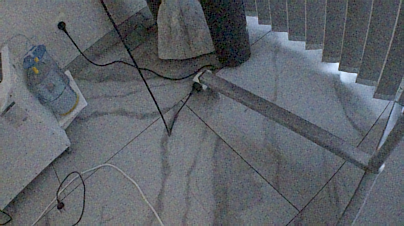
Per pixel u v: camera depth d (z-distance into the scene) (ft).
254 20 4.098
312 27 3.084
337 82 3.158
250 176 2.807
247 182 2.779
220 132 3.175
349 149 2.264
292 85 3.291
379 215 2.208
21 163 2.913
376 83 2.835
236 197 2.719
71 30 3.941
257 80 3.454
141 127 3.476
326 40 2.941
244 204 2.659
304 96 3.167
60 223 2.963
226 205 2.697
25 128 2.725
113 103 3.827
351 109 2.917
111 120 3.663
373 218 2.213
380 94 2.705
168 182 2.981
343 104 2.979
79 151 3.508
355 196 2.025
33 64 3.132
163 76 3.839
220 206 2.705
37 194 3.279
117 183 3.112
